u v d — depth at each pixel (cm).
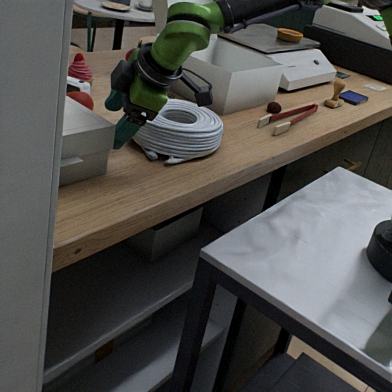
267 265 80.7
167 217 75.0
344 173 120.7
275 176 113.7
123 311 90.8
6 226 48.8
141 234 104.3
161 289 98.1
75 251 61.6
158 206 72.0
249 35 145.5
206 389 137.4
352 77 170.9
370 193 113.4
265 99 122.6
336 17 180.2
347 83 161.5
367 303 77.1
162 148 83.6
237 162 89.8
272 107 117.9
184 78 73.1
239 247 83.6
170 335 122.1
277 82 123.9
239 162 90.0
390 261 83.0
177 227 108.2
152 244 103.0
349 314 73.9
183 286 100.2
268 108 118.5
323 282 79.6
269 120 111.1
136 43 521.8
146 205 70.6
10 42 41.3
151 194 73.6
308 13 525.0
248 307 126.4
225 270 78.9
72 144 68.5
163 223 118.3
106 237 65.3
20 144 46.2
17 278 52.8
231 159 90.4
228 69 133.5
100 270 99.5
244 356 140.4
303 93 140.0
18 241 50.8
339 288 79.1
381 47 172.7
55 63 45.6
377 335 71.0
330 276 81.5
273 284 76.6
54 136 49.1
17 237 50.5
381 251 84.7
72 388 103.6
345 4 185.7
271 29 162.6
